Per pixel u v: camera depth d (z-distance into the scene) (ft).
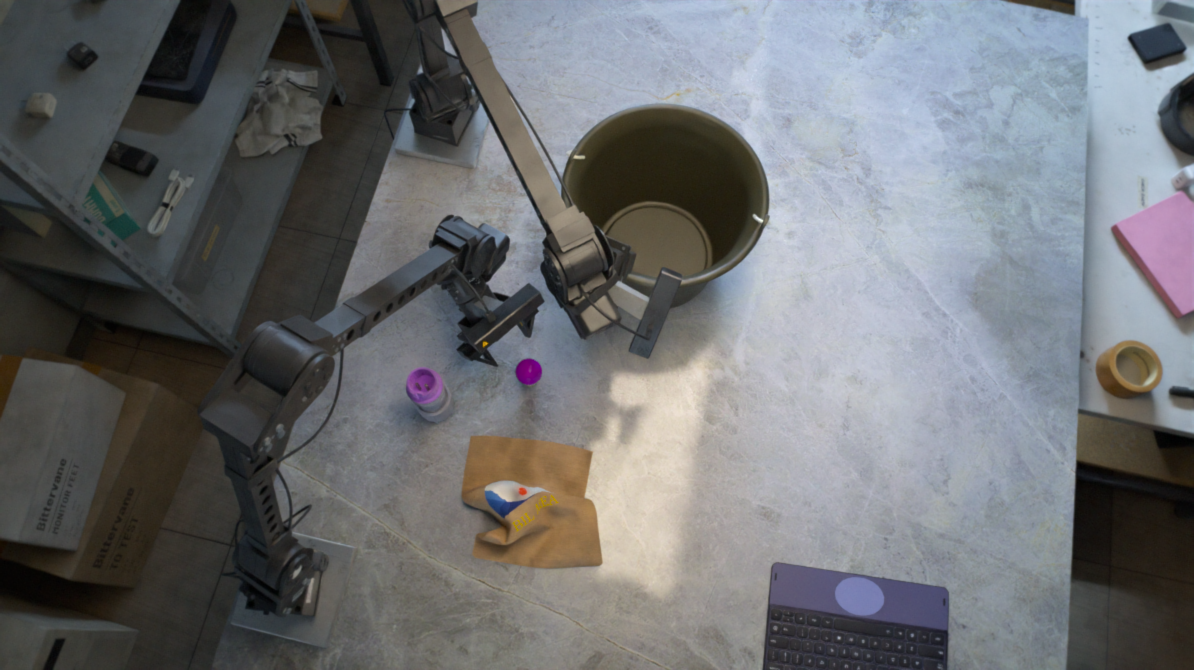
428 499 4.624
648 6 5.729
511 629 4.407
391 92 8.878
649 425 4.773
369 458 4.695
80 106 5.352
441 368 4.871
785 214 5.220
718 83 5.530
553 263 3.531
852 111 5.472
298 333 3.129
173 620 7.122
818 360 4.910
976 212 5.240
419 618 4.420
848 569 4.524
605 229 5.163
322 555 4.279
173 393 7.030
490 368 4.874
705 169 4.806
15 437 5.902
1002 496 4.660
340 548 4.476
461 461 4.695
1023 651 4.393
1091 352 5.396
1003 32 5.696
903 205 5.250
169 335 7.541
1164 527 7.465
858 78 5.557
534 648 4.377
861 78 5.557
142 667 6.995
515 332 4.947
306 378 3.049
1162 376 5.347
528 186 3.554
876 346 4.942
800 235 5.174
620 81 5.527
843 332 4.969
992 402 4.838
